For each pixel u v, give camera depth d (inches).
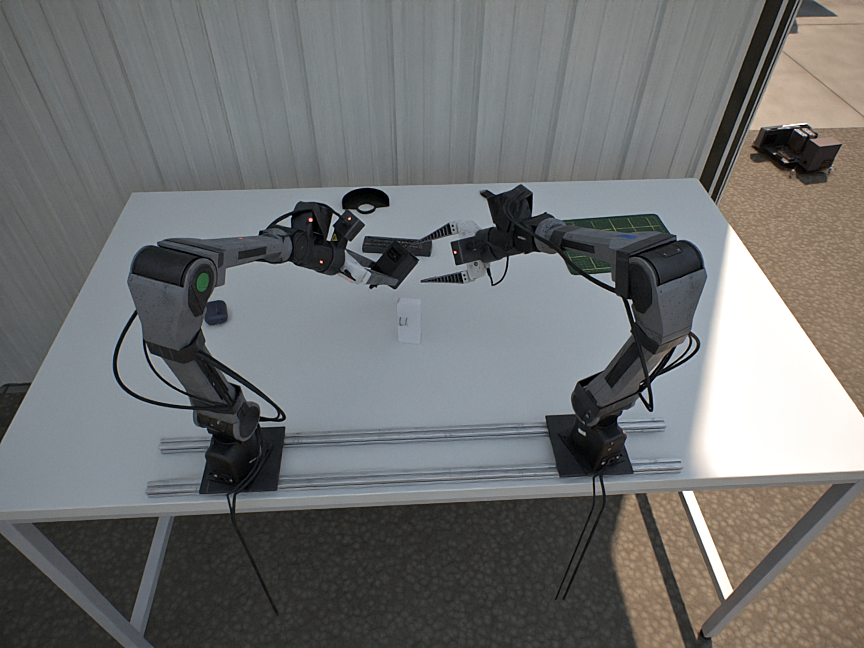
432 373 47.47
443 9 58.83
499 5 58.89
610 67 63.91
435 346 49.52
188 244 29.99
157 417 44.33
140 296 28.69
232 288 54.44
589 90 65.45
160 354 30.32
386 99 64.88
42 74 60.22
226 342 49.71
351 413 44.68
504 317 51.98
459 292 54.23
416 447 42.62
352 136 67.66
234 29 58.95
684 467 41.59
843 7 219.04
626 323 51.54
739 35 62.08
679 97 66.77
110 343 49.57
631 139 69.24
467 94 65.04
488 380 46.99
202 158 68.43
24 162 67.32
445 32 60.36
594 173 73.00
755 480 41.62
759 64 64.56
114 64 60.58
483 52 61.26
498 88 64.78
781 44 63.40
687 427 43.95
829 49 190.63
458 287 54.70
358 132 67.36
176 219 61.92
